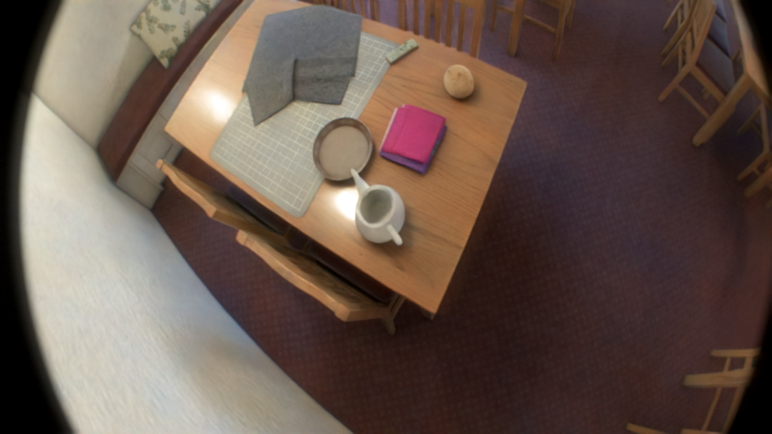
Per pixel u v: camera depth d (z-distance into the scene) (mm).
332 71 1082
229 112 1104
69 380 353
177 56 1699
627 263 1498
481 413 1375
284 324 1591
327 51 1126
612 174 1656
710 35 1411
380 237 851
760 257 1322
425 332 1522
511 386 1398
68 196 863
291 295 1635
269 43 1184
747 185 1496
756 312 1220
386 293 1148
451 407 1400
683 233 1492
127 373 560
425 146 941
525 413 1348
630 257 1505
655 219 1544
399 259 882
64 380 338
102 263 822
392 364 1490
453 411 1393
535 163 1723
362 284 1169
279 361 1534
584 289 1492
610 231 1562
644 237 1525
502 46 1988
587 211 1611
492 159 943
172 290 1236
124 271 945
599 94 1823
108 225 1085
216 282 1692
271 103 1081
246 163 1022
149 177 1780
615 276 1488
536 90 1864
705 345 1264
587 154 1709
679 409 1187
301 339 1562
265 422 939
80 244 749
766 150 1167
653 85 1815
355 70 1079
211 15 1775
